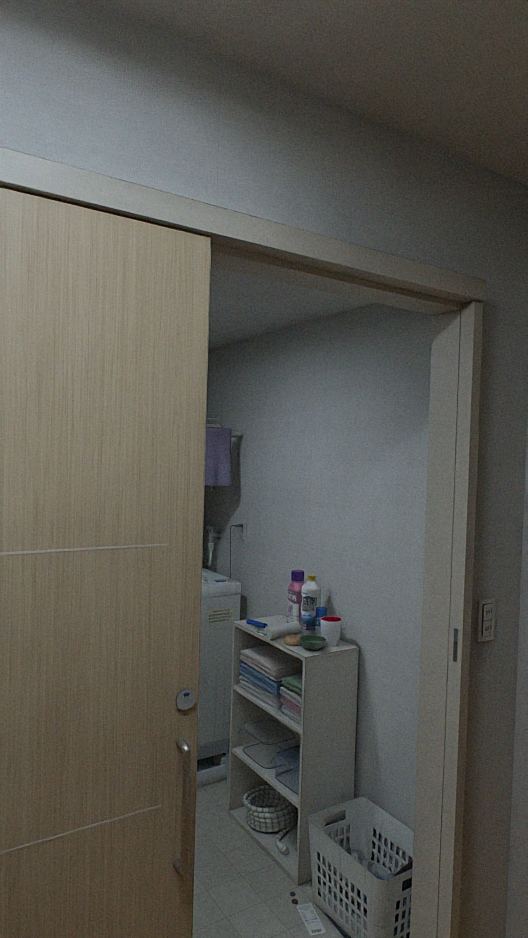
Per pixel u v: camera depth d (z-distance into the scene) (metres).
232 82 1.241
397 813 2.225
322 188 1.372
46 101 1.050
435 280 1.490
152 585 1.135
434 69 1.252
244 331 2.978
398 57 1.218
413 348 2.188
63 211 1.025
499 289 1.713
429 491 1.701
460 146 1.556
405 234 1.513
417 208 1.532
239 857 2.414
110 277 1.072
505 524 1.765
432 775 1.678
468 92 1.326
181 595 1.168
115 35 1.109
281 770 2.520
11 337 0.989
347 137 1.405
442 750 1.649
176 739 1.172
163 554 1.145
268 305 2.452
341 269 1.364
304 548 2.728
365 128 1.432
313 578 2.518
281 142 1.309
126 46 1.121
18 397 0.998
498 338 1.718
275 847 2.457
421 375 2.155
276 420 2.931
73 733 1.066
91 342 1.059
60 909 1.064
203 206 1.150
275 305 2.448
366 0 1.068
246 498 3.159
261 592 3.026
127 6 1.099
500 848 1.809
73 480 1.050
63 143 1.068
